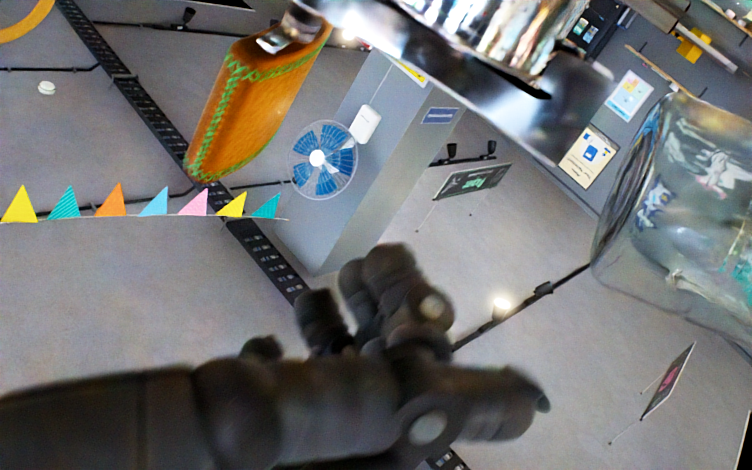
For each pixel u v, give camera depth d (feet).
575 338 14.531
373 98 10.033
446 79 1.052
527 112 1.044
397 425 0.365
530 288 15.326
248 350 0.607
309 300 0.614
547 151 1.066
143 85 13.519
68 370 7.362
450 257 14.501
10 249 8.259
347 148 10.194
